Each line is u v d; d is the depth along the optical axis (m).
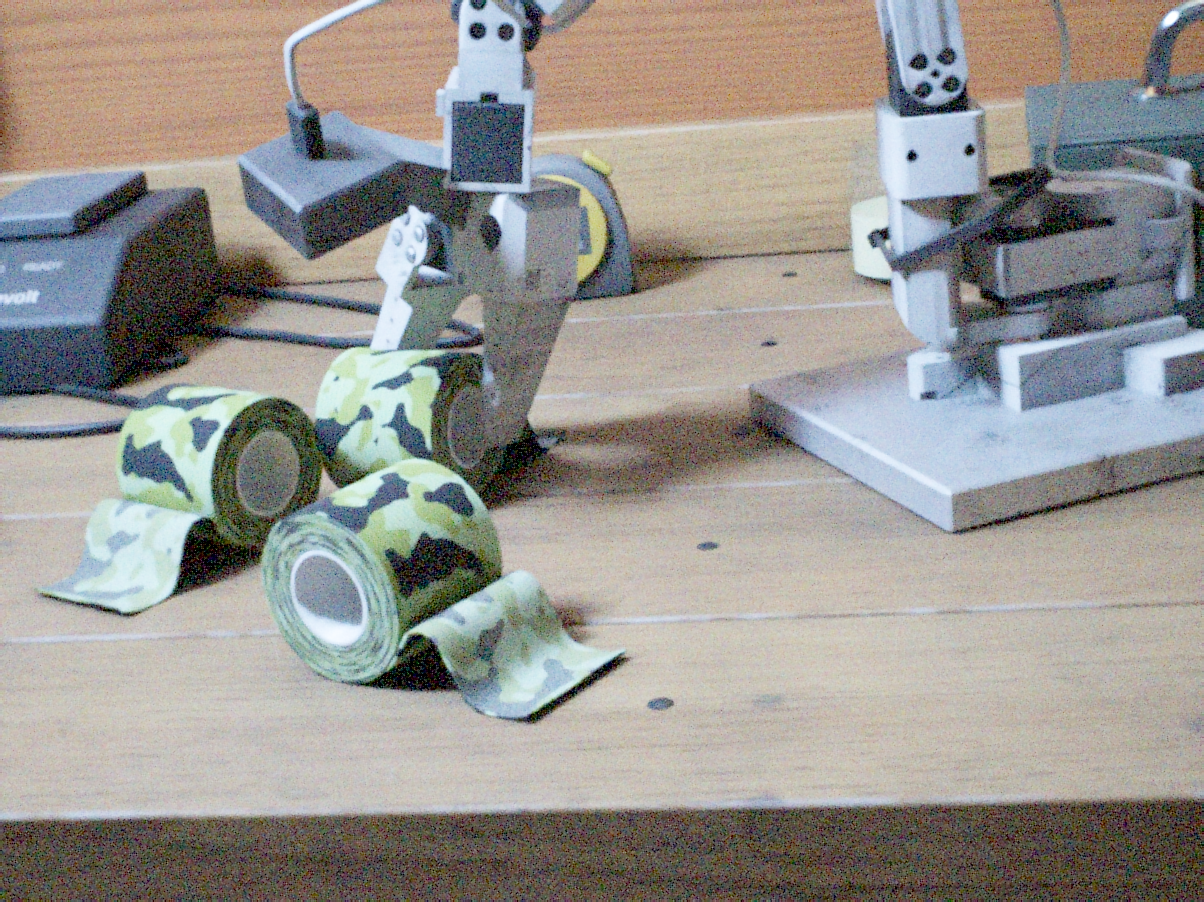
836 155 1.115
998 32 1.104
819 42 1.120
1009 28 1.103
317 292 1.163
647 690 0.641
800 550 0.734
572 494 0.812
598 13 1.132
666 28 1.129
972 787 0.563
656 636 0.678
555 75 1.146
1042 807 0.556
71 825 0.602
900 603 0.683
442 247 0.804
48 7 1.176
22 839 0.606
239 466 0.770
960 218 0.787
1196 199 0.801
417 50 1.153
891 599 0.686
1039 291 0.801
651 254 1.147
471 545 0.670
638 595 0.711
